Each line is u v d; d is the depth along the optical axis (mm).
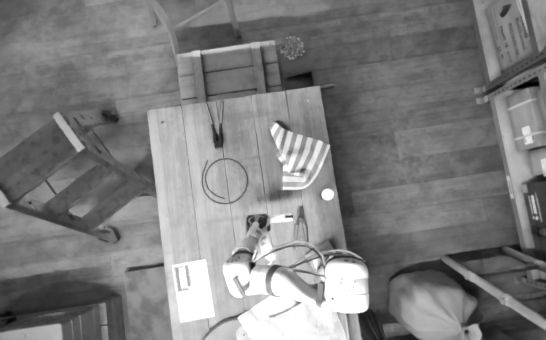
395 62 2384
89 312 1869
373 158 2319
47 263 2262
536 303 2221
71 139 1555
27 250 2271
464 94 2359
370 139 2332
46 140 1575
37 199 2303
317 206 1494
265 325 1422
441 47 2392
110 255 2265
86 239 2276
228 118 1534
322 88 2300
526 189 2142
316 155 1512
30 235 2280
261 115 1535
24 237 2279
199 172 1511
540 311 2216
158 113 1538
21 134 2348
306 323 1375
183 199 1500
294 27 2412
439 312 1801
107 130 2347
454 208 2283
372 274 2244
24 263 2262
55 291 2244
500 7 2173
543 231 2033
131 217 2288
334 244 1478
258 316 1436
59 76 2386
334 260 753
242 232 1485
